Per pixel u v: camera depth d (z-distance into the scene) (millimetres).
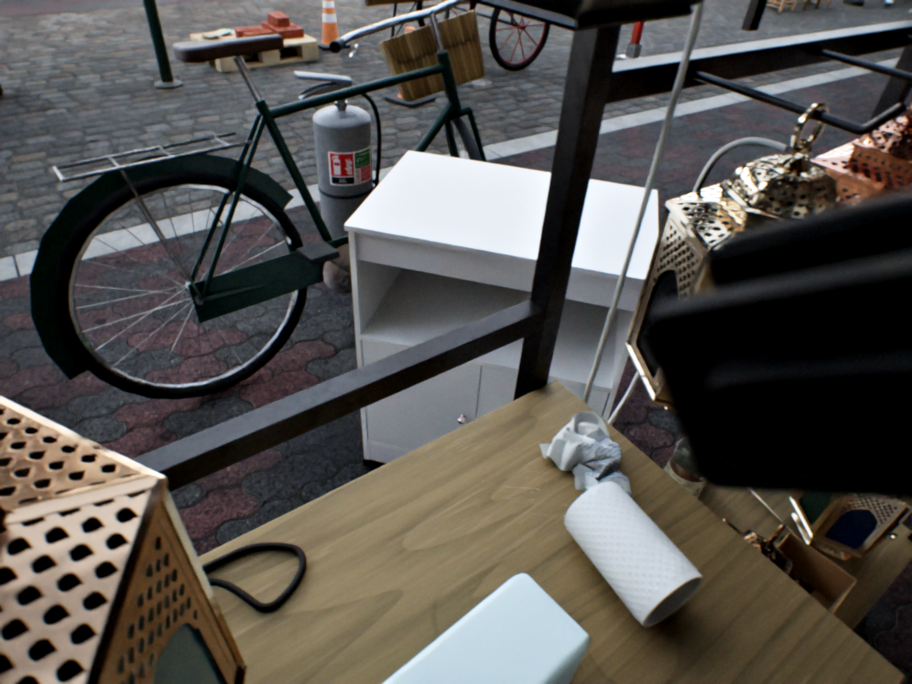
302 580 562
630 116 4100
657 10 283
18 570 233
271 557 578
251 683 489
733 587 581
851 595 1117
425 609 548
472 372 1304
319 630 527
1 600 224
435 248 1135
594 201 1279
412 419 1451
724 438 81
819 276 73
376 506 631
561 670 438
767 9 7991
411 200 1231
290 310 1871
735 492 1291
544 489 660
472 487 657
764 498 1282
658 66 576
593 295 1113
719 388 78
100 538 254
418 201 1229
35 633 220
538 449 704
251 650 510
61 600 231
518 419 740
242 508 1532
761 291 77
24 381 1830
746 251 99
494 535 612
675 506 652
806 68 5541
